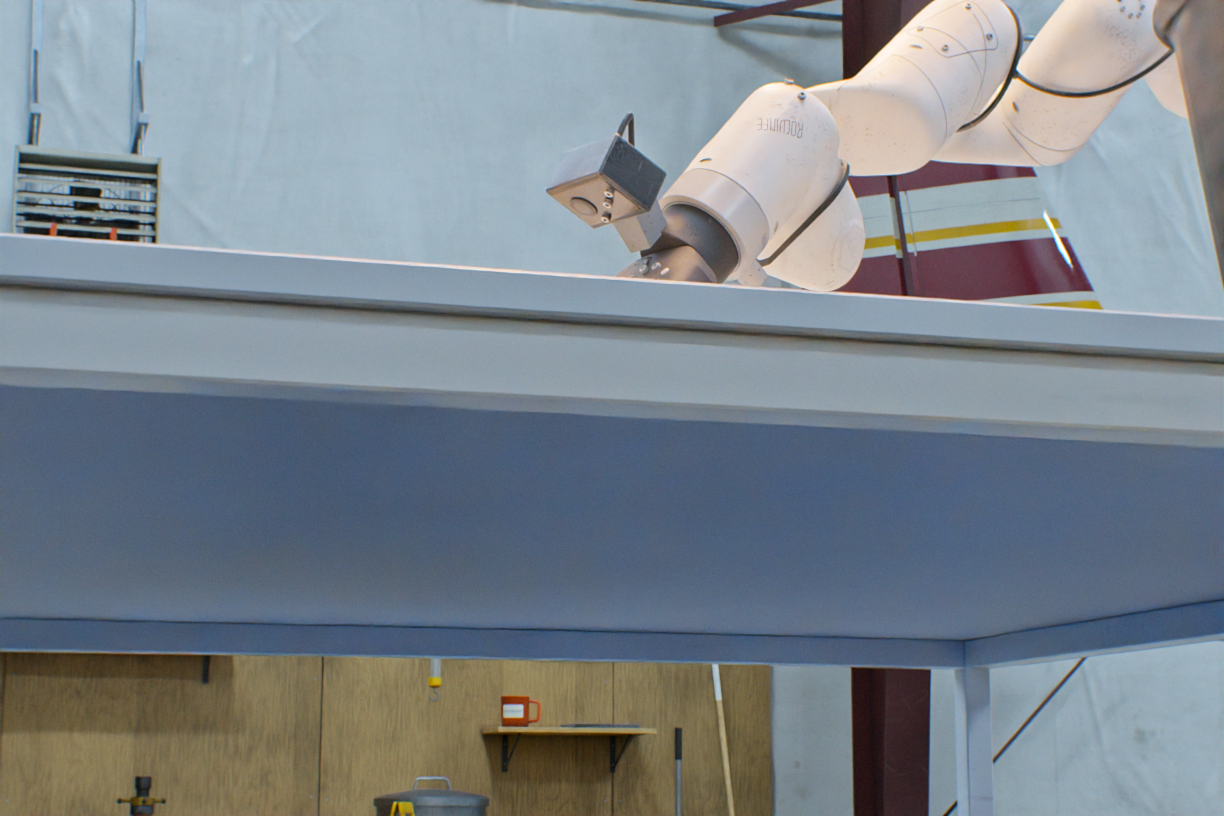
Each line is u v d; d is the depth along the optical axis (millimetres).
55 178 9150
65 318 888
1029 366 1002
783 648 2690
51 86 9200
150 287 890
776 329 962
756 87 10099
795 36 10203
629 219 1476
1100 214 10480
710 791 9421
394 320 925
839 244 1577
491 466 1354
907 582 2048
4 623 2448
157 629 2491
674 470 1368
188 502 1518
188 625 2501
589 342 947
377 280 915
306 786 8956
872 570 1945
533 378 937
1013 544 1748
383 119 9568
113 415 1180
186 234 9255
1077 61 1764
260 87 9438
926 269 7816
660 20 10026
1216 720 10188
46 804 8673
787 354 971
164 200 9254
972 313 987
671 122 9941
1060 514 1568
